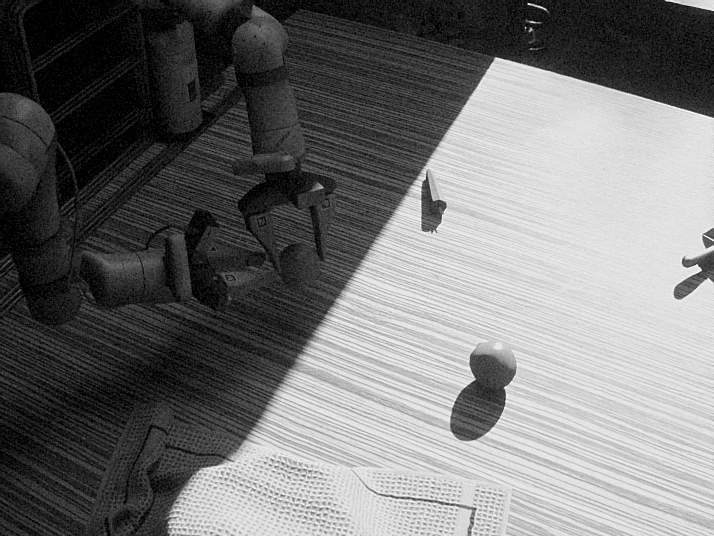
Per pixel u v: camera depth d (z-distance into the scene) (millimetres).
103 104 2920
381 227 1712
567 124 1955
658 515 1264
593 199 1772
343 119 1965
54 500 1283
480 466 1331
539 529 1253
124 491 1284
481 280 1611
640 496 1288
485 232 1702
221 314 1552
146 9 1713
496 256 1655
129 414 1399
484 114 1980
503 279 1612
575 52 3765
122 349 1495
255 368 1467
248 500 1193
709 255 1619
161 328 1529
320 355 1487
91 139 2929
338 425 1386
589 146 1898
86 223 1696
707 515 1261
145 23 2880
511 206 1756
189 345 1502
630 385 1437
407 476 1316
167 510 1205
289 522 1176
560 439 1364
